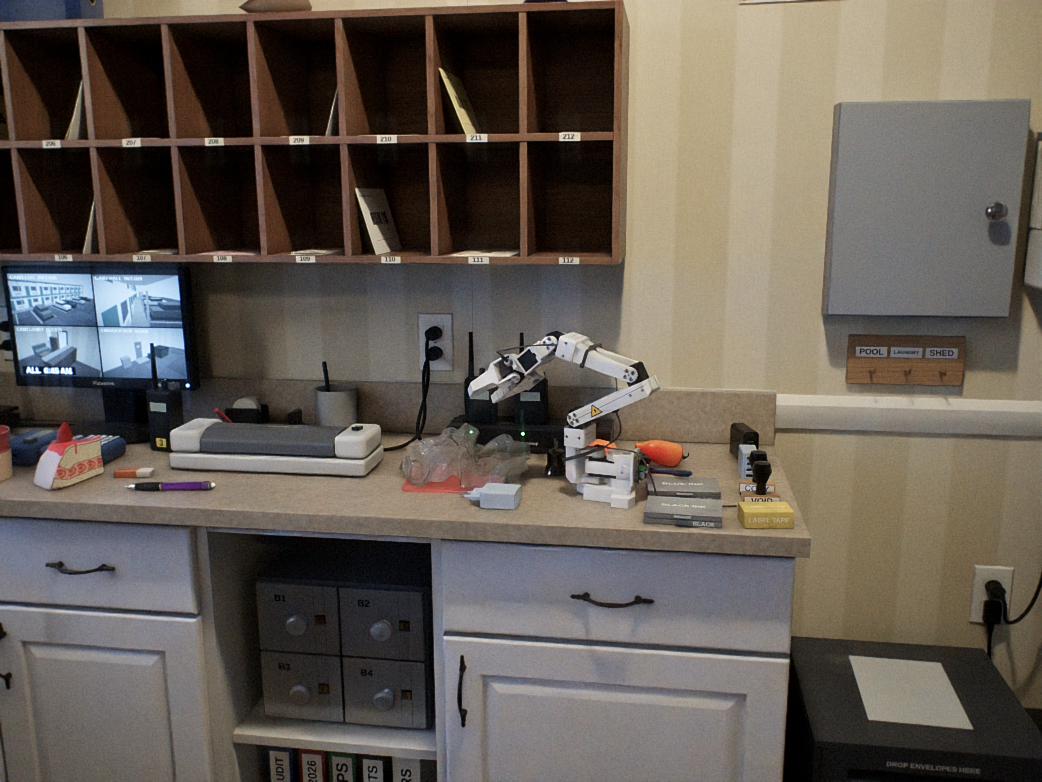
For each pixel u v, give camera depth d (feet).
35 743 5.252
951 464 5.660
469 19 4.962
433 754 5.050
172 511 4.686
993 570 5.738
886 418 5.610
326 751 5.488
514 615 4.626
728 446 5.726
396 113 5.711
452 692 4.767
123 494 4.872
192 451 5.265
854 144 5.167
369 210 5.320
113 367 5.908
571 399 5.869
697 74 5.423
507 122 5.621
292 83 5.512
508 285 5.848
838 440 5.733
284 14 4.937
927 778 4.865
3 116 5.840
